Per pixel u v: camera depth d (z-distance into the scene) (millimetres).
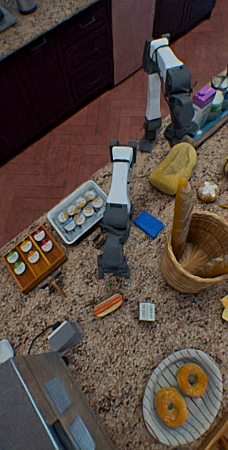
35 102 2238
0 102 2023
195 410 828
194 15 2890
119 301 978
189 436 753
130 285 1022
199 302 970
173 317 958
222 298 965
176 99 821
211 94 1090
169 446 805
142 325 957
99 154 2468
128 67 2730
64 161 2475
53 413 499
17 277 1070
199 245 1037
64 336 861
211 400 798
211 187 1102
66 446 448
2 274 1094
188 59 2896
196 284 819
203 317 947
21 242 1123
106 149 2484
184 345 916
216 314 947
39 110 2322
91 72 2446
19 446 432
